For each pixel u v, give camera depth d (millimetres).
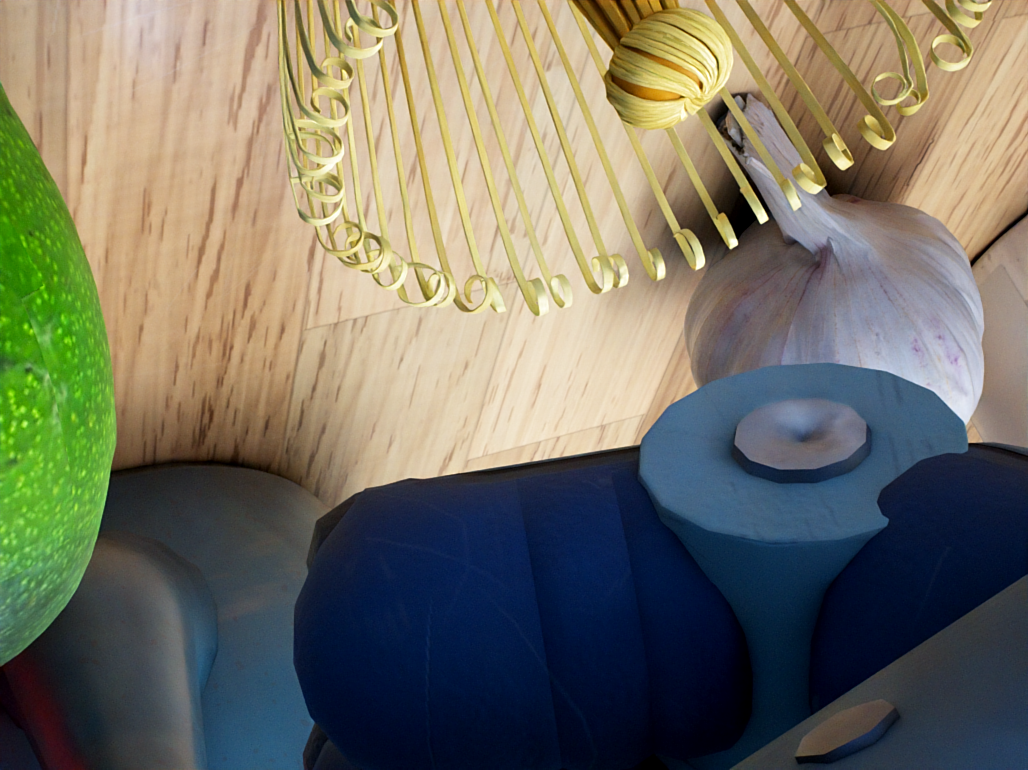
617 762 76
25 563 241
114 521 365
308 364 376
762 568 72
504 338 396
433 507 76
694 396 80
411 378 395
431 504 77
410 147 333
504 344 398
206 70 299
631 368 426
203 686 335
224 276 343
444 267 178
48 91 290
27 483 236
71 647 301
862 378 79
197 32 292
